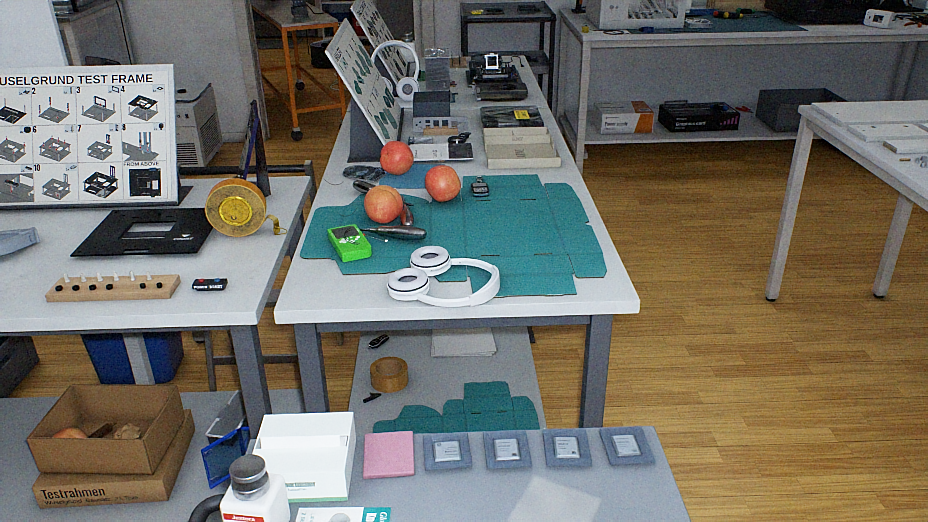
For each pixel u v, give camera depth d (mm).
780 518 1964
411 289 1313
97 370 2466
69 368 2597
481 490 988
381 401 2100
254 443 1074
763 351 2636
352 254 1451
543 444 1065
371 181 1833
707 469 2126
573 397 2421
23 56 1739
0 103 1691
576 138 4010
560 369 2557
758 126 4379
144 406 1912
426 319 1321
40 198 1694
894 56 4636
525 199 1716
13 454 1927
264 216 1551
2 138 1691
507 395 2108
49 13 1696
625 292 1342
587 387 1435
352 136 1948
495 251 1485
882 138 2256
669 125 4311
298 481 956
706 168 4227
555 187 1776
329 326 1354
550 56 4074
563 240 1525
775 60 4621
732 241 3407
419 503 969
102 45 4433
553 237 1537
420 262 1387
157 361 2465
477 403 2078
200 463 1889
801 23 3929
